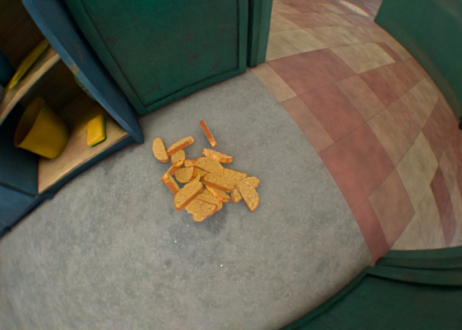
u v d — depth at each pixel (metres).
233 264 0.476
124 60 0.439
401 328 0.096
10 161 0.365
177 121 0.666
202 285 0.457
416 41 0.712
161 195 0.567
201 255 0.492
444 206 0.404
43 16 0.128
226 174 0.563
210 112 0.669
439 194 0.436
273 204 0.532
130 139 0.626
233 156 0.598
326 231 0.484
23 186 0.414
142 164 0.612
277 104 0.665
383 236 0.443
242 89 0.702
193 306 0.431
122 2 0.279
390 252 0.396
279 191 0.545
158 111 0.692
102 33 0.325
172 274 0.473
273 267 0.463
